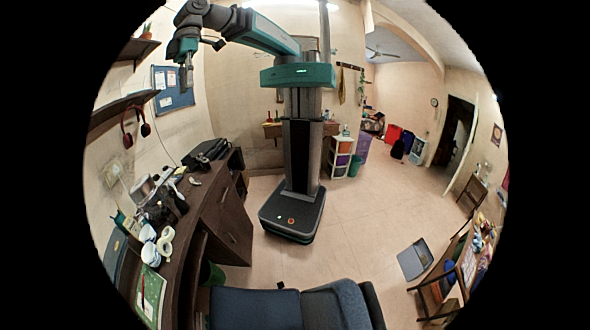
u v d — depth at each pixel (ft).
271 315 0.811
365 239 3.035
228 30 0.426
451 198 3.337
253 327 0.615
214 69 2.773
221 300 0.850
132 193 0.432
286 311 0.878
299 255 2.840
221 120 4.039
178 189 1.347
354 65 3.312
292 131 2.564
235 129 4.381
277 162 5.572
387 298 1.376
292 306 0.946
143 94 0.528
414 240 2.501
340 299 0.226
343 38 2.587
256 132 4.622
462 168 2.786
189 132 2.699
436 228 2.454
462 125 4.933
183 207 0.982
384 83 9.064
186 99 2.220
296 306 0.949
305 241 2.778
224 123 4.138
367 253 2.651
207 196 1.349
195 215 1.027
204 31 1.480
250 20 0.411
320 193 3.574
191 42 0.232
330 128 3.854
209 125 3.890
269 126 3.549
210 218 1.334
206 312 1.070
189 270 0.730
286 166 3.193
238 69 3.042
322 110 4.251
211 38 1.858
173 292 0.295
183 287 0.526
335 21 2.052
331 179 5.389
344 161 4.936
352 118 4.767
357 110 4.558
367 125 11.040
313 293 0.478
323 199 3.375
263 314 0.808
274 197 3.469
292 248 3.017
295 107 2.276
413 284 1.337
